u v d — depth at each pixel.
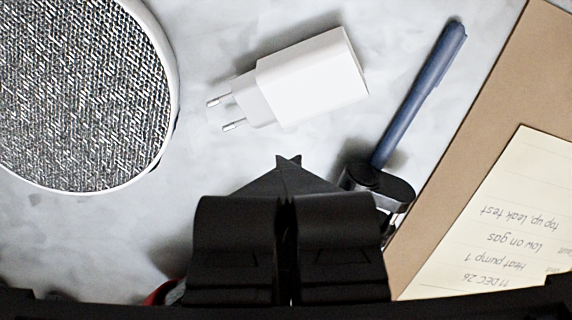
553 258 0.387
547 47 0.269
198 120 0.307
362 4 0.261
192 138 0.316
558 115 0.299
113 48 0.263
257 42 0.275
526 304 0.094
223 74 0.288
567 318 0.090
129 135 0.296
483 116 0.300
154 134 0.298
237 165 0.329
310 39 0.267
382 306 0.098
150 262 0.391
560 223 0.360
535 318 0.096
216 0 0.260
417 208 0.348
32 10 0.245
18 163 0.309
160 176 0.335
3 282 0.420
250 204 0.118
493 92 0.290
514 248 0.376
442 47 0.267
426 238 0.368
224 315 0.097
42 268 0.402
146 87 0.276
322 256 0.112
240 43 0.276
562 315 0.092
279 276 0.150
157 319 0.096
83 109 0.284
